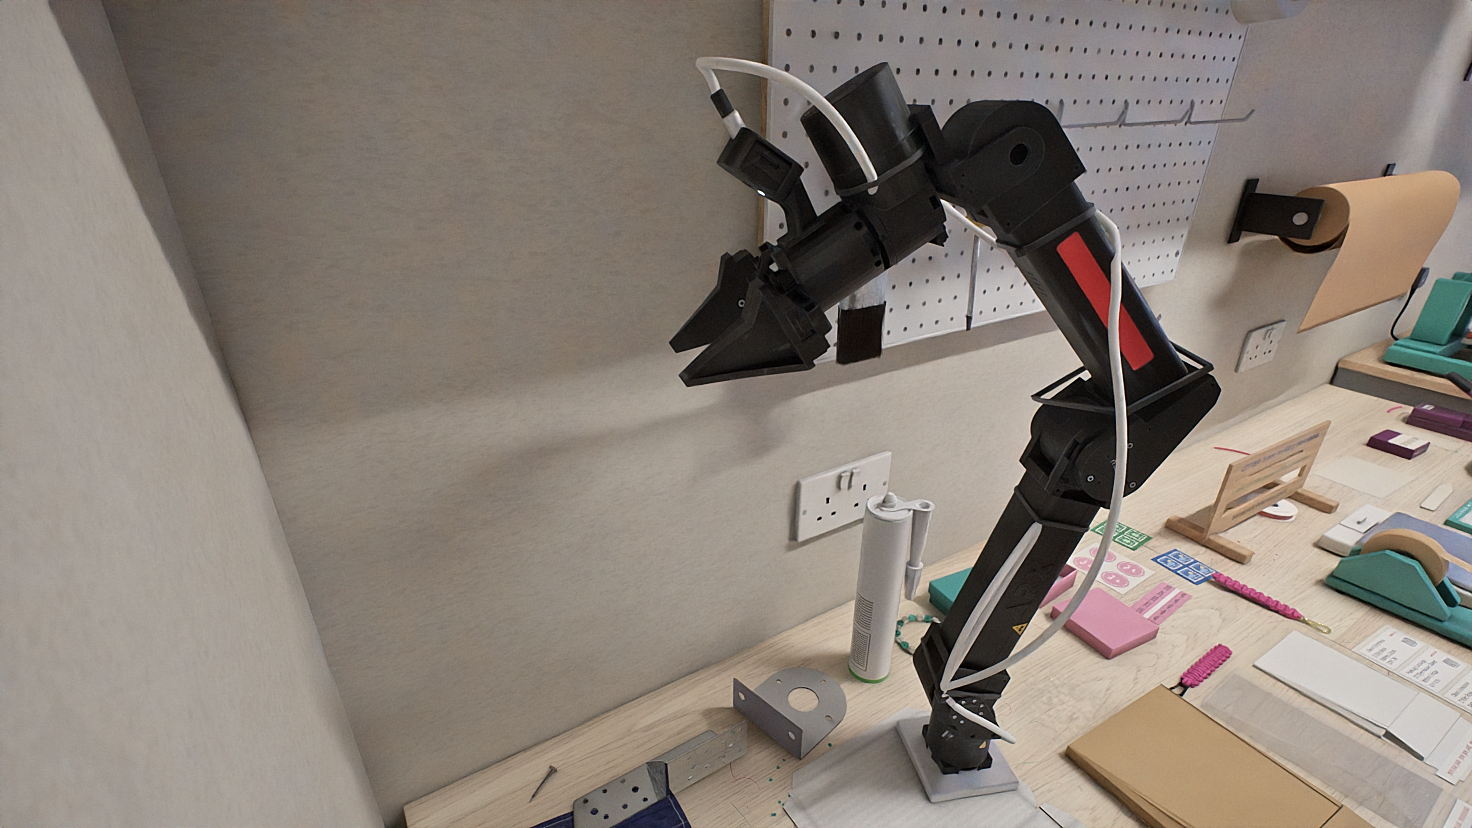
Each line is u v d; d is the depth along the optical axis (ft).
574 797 2.233
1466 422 4.587
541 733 2.429
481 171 1.635
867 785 2.268
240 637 0.937
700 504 2.418
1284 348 4.793
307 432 1.650
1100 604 3.004
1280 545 3.508
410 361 1.714
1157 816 2.121
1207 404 1.645
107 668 0.497
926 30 2.061
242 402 1.554
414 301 1.666
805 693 2.626
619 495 2.215
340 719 1.816
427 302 1.682
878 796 2.233
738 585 2.688
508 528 2.043
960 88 2.218
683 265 2.021
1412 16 3.909
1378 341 5.881
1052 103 2.474
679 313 2.076
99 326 0.695
